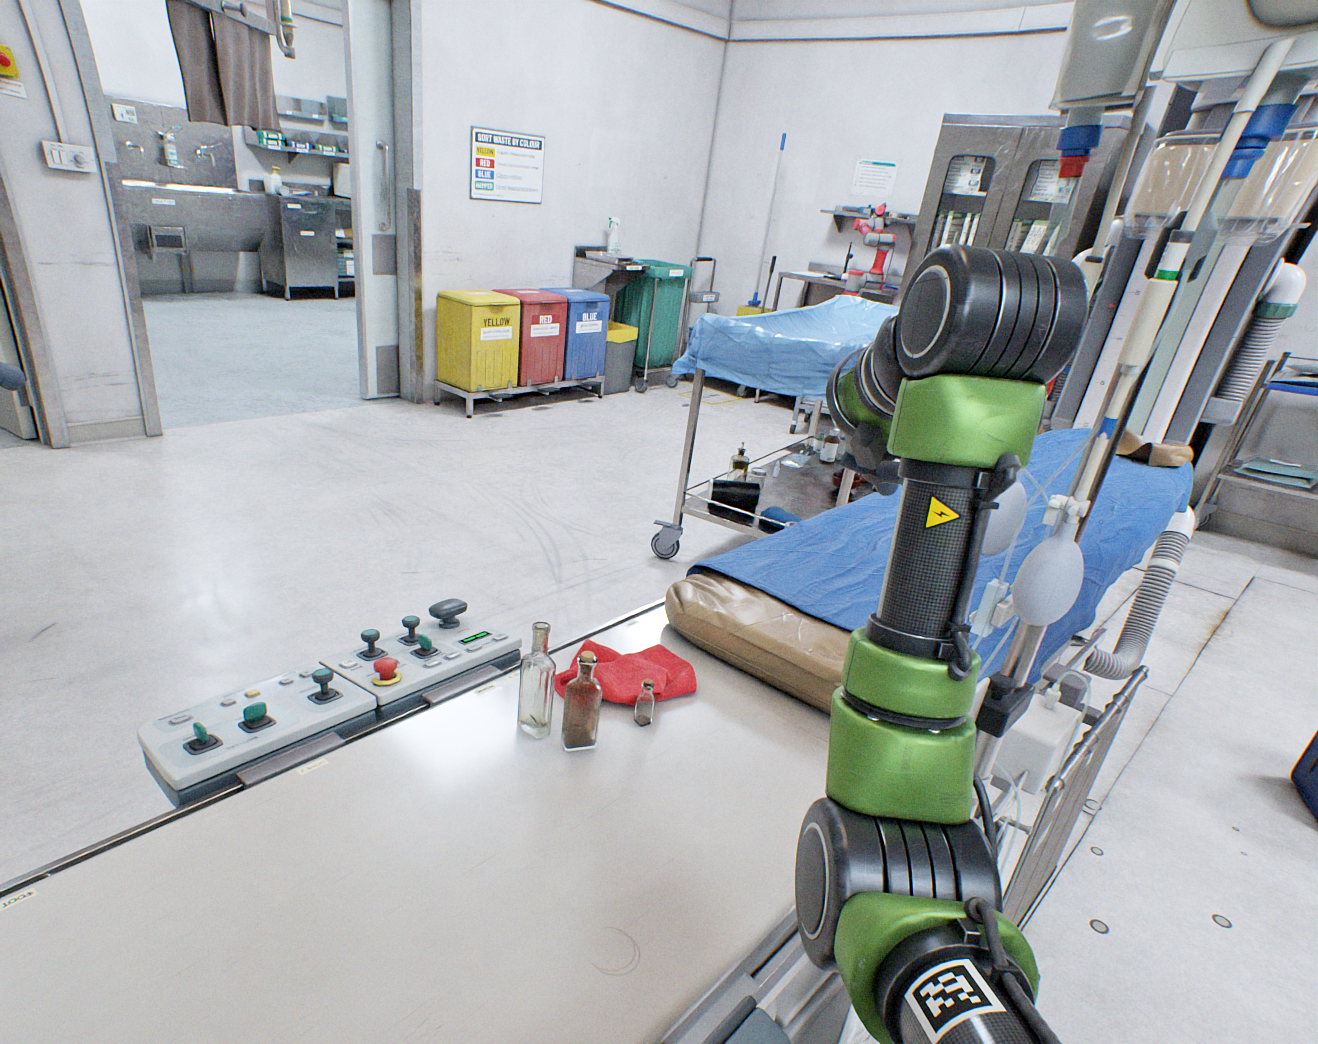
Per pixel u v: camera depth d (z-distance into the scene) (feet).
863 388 1.825
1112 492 6.438
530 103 16.788
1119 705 4.486
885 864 1.578
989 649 3.984
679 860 2.887
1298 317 13.704
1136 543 5.750
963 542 1.575
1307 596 12.674
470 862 2.786
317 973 2.373
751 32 19.466
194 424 14.676
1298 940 6.514
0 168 11.378
